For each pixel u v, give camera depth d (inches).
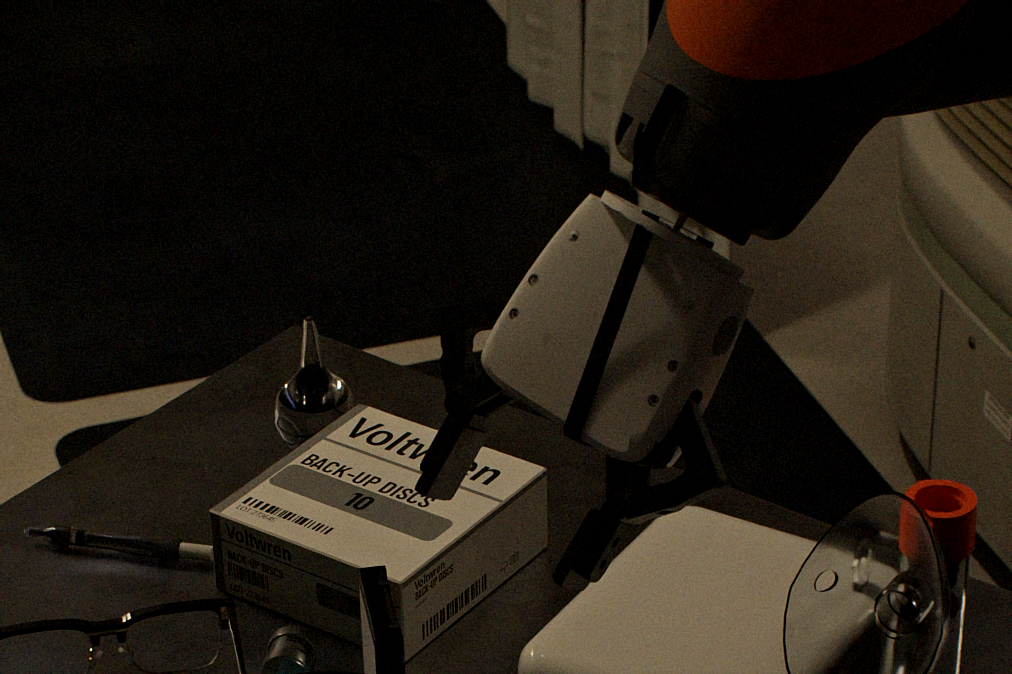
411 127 167.81
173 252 156.90
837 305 150.40
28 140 168.34
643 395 54.90
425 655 67.95
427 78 172.91
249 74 174.31
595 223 55.37
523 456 74.73
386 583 63.22
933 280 128.67
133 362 147.75
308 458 70.87
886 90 53.79
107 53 177.40
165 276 154.80
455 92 171.24
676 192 54.37
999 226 121.97
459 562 68.23
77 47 178.24
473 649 68.07
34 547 72.24
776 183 53.79
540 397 55.81
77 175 164.59
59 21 181.38
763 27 52.71
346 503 69.20
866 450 139.21
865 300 150.68
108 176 164.35
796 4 52.43
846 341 147.45
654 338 54.79
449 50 175.88
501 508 68.99
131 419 144.02
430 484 56.95
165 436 76.20
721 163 53.49
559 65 162.54
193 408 77.27
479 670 67.39
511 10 169.80
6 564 71.69
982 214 123.11
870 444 139.62
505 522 69.34
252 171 164.18
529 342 55.86
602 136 160.52
